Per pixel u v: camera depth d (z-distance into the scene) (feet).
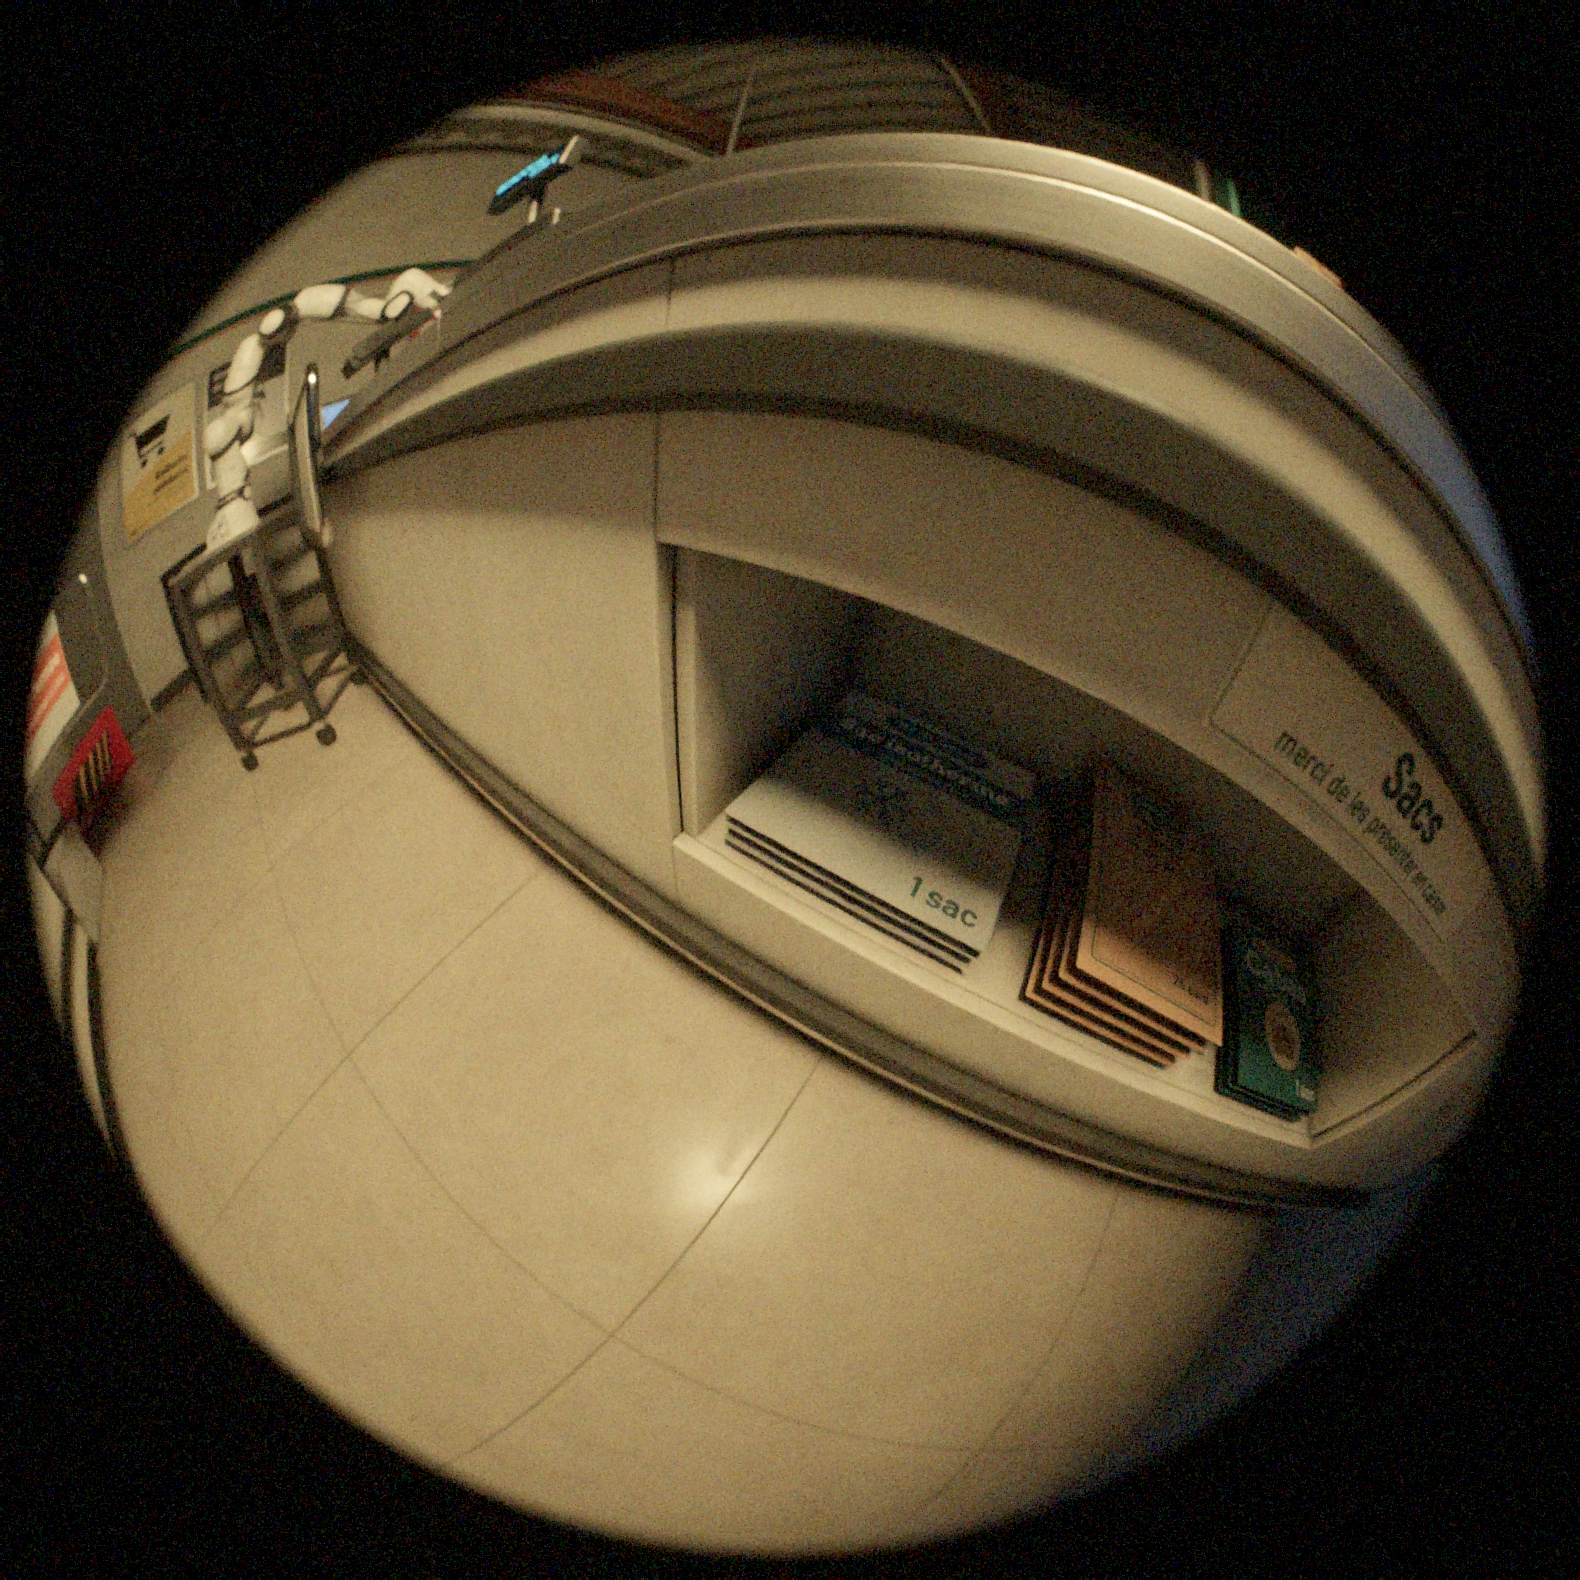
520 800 1.966
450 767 3.119
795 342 0.389
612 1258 1.228
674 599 1.635
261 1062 1.183
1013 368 0.306
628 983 2.225
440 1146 1.378
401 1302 0.647
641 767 1.292
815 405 0.441
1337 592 0.214
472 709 1.860
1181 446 0.259
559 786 1.719
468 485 0.983
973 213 0.197
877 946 1.274
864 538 0.614
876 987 1.319
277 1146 0.898
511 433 0.792
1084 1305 0.992
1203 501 0.279
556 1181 1.438
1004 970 1.245
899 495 0.548
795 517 0.646
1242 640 0.386
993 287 0.289
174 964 1.130
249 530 1.442
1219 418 0.246
